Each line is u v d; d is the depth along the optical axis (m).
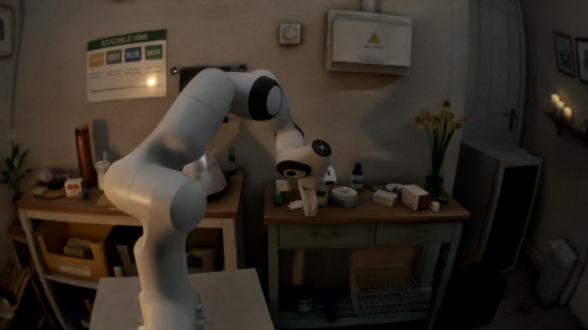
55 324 1.542
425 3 1.431
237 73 0.833
